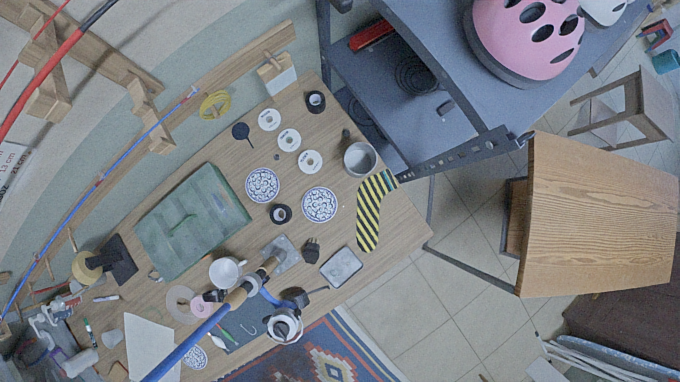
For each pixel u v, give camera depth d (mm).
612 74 1749
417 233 805
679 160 1736
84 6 217
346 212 805
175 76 471
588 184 710
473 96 342
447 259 1283
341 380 1640
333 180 808
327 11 589
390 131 743
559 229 704
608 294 1384
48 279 668
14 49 173
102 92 361
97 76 326
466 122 747
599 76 1744
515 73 300
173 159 749
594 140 1721
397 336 1660
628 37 827
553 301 1674
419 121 745
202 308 791
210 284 794
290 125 812
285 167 808
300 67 784
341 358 1646
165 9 321
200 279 794
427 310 1667
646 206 711
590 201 708
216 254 797
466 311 1669
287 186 806
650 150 1730
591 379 1320
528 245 702
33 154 312
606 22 308
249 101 772
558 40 245
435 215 1688
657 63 1691
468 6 333
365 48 749
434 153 743
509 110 342
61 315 710
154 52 380
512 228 1625
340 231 803
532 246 701
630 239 706
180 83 500
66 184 453
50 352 751
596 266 701
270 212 753
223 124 787
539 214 705
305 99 765
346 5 324
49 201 438
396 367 1652
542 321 1669
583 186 710
